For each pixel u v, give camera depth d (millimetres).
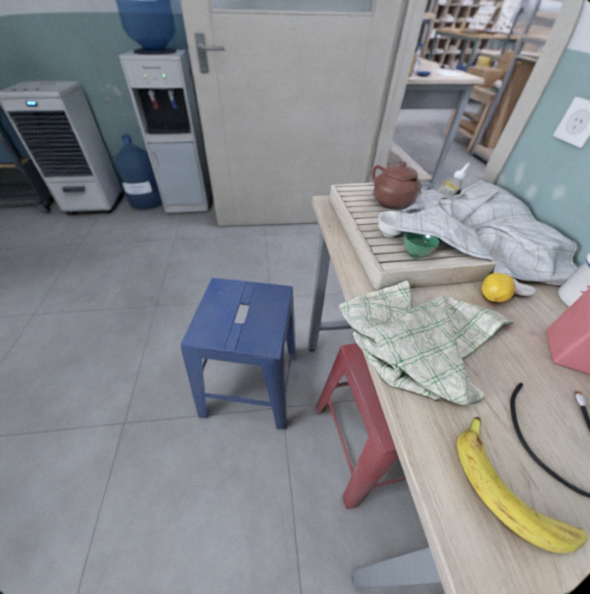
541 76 733
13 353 1331
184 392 1213
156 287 1648
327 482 994
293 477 1003
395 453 673
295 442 1083
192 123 1809
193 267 1775
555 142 721
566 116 684
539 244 643
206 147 1714
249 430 1111
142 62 1577
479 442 378
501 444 397
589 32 622
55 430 1099
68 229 2043
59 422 1120
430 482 364
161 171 1980
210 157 1755
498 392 450
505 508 324
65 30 1724
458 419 420
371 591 813
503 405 436
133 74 1608
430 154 3180
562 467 378
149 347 1366
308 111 1632
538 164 767
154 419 1133
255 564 848
